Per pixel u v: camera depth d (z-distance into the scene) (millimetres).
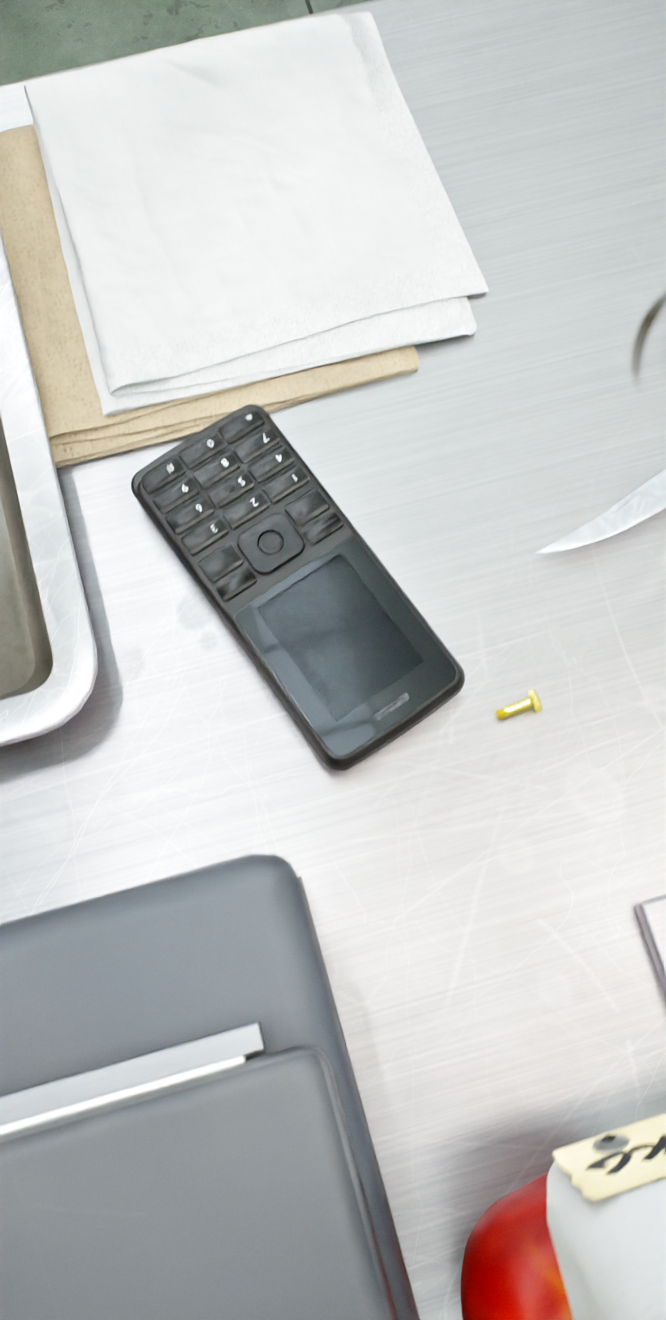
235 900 261
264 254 417
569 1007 349
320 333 409
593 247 427
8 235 418
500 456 402
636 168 437
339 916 357
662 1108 340
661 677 379
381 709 359
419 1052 345
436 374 412
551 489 399
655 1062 344
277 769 371
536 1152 337
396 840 364
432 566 391
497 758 371
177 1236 230
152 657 382
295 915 262
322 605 372
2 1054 251
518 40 455
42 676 376
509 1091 342
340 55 442
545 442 404
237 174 427
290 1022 253
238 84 434
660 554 391
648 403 408
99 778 370
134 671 381
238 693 378
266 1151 234
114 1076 246
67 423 396
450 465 402
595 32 456
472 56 453
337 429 406
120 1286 227
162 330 407
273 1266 228
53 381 401
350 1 1599
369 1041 346
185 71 432
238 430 388
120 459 403
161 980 256
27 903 359
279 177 427
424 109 446
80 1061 251
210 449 386
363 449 404
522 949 354
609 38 455
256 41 436
